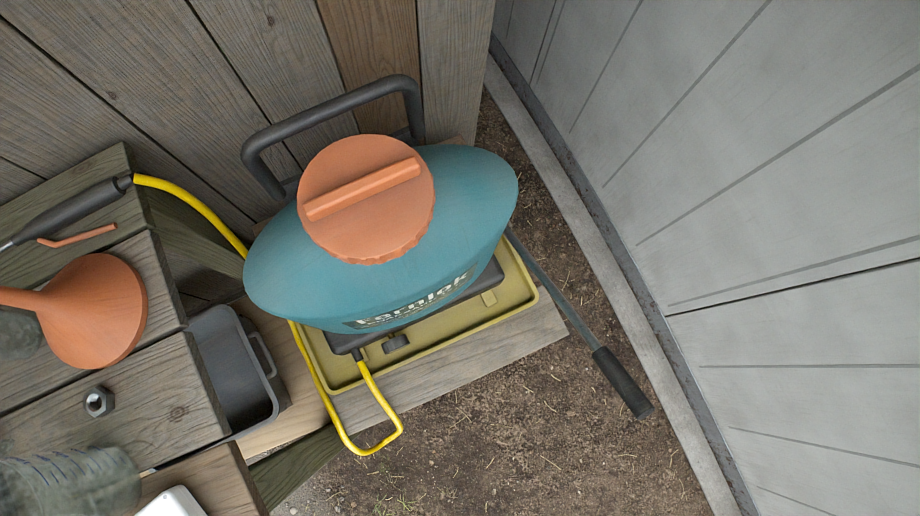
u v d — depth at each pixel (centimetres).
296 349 112.1
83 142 53.3
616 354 132.3
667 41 74.5
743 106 66.1
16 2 34.2
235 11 46.6
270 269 50.8
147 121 56.0
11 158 49.4
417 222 42.8
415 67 72.0
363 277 48.4
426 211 43.0
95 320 45.0
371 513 125.8
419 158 43.9
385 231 42.7
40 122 47.0
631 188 110.2
